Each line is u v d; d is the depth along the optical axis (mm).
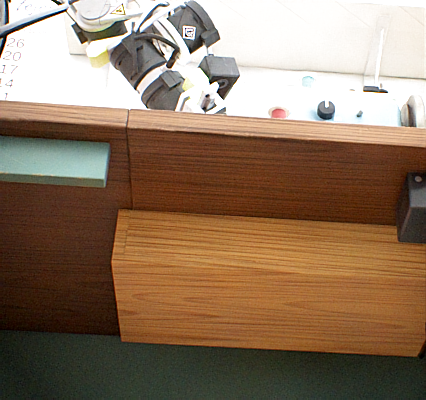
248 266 1125
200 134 1026
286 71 1883
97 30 1213
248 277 1137
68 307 1382
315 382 1445
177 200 1137
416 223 1073
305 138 1032
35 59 1839
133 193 1126
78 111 1024
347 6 1734
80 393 1400
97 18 1208
